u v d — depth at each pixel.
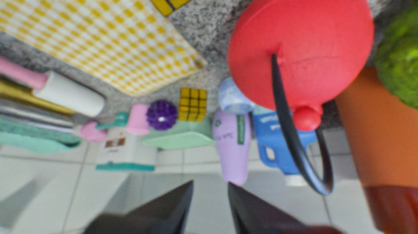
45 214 0.455
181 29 0.211
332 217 0.333
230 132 0.374
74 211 0.512
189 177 0.541
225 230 0.428
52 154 0.493
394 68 0.169
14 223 0.405
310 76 0.122
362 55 0.121
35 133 0.326
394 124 0.227
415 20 0.155
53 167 0.489
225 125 0.383
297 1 0.115
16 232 0.405
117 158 0.503
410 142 0.213
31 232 0.426
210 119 0.496
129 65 0.270
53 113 0.374
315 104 0.149
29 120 0.339
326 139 0.384
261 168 0.436
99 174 0.596
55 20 0.196
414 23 0.156
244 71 0.149
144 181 0.641
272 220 0.063
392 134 0.225
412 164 0.205
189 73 0.265
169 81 0.299
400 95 0.178
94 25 0.202
